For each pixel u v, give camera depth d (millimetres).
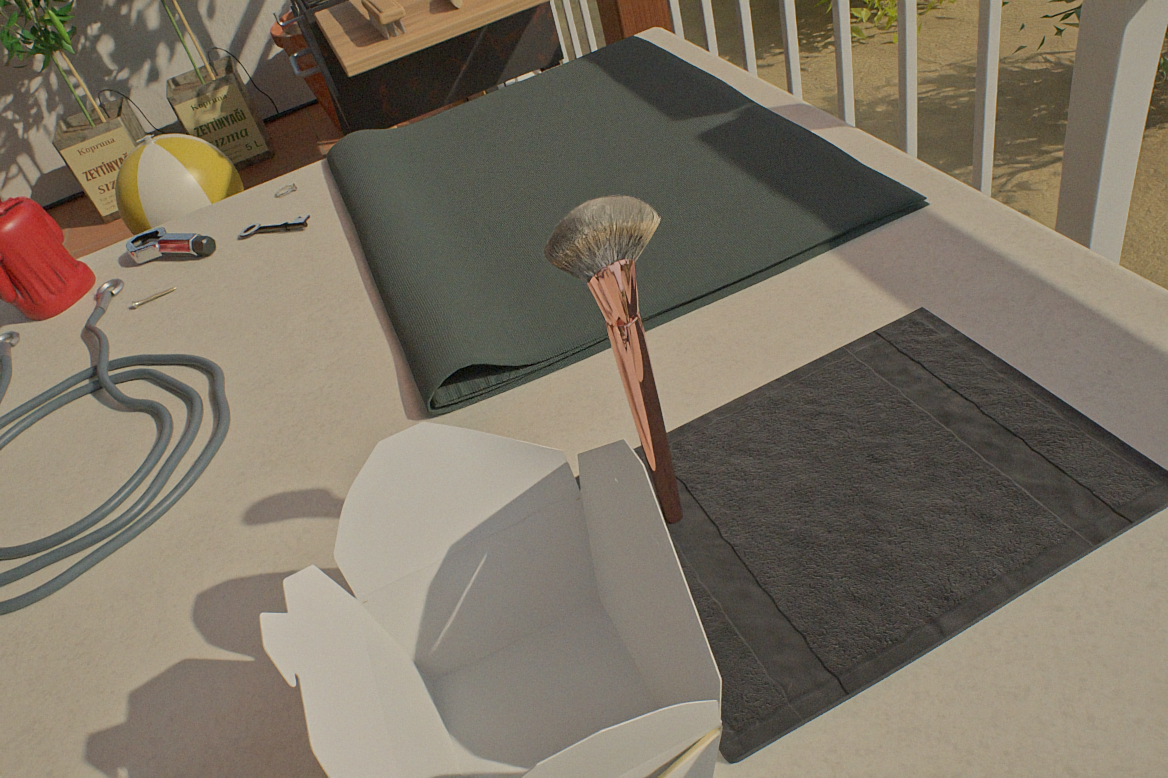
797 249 602
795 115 766
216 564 523
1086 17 653
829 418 484
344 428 591
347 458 567
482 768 385
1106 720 337
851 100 1032
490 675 419
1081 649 359
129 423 660
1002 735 342
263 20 3125
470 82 1259
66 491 616
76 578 543
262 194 925
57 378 740
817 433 478
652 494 304
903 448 456
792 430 484
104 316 804
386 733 332
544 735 389
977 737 344
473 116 925
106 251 916
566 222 343
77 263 849
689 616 305
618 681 400
